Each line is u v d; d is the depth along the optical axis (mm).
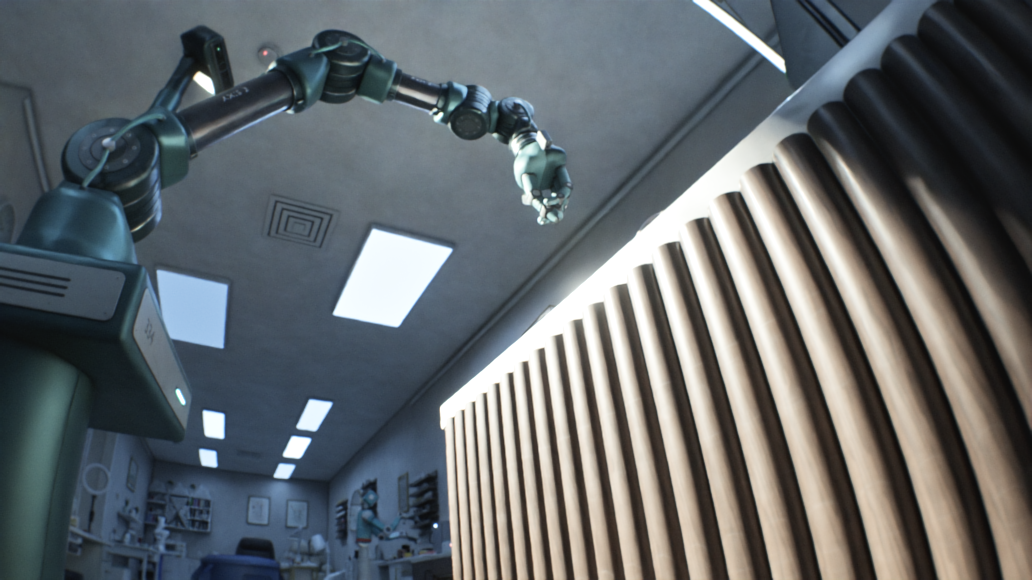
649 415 293
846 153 205
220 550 7601
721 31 2197
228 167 2600
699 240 283
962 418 142
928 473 147
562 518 341
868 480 168
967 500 133
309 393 5441
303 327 4188
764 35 2214
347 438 6967
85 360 363
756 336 237
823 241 212
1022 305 128
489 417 461
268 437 6764
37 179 2215
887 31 199
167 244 3064
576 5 2059
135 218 517
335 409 5924
